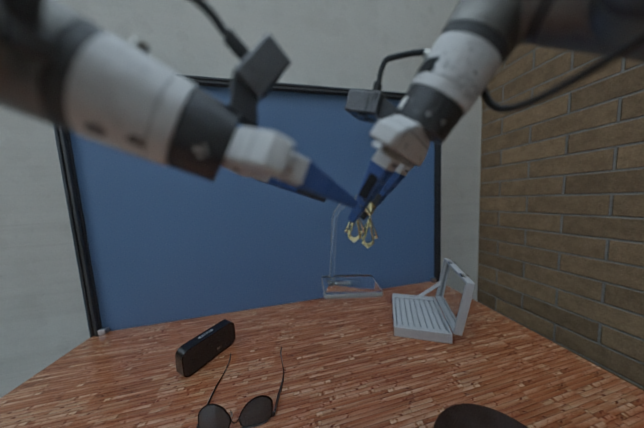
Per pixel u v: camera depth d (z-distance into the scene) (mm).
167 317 669
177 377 452
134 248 632
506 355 471
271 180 211
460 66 158
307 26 766
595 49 133
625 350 618
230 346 543
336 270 790
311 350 515
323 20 779
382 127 158
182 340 576
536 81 786
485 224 1026
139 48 120
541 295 816
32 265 622
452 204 1006
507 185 913
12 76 86
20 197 602
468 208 1034
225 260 695
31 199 609
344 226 782
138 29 639
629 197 592
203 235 673
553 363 443
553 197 759
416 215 850
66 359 523
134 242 630
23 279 619
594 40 129
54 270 636
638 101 566
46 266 630
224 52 704
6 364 625
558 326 770
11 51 82
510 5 140
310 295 774
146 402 397
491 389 391
